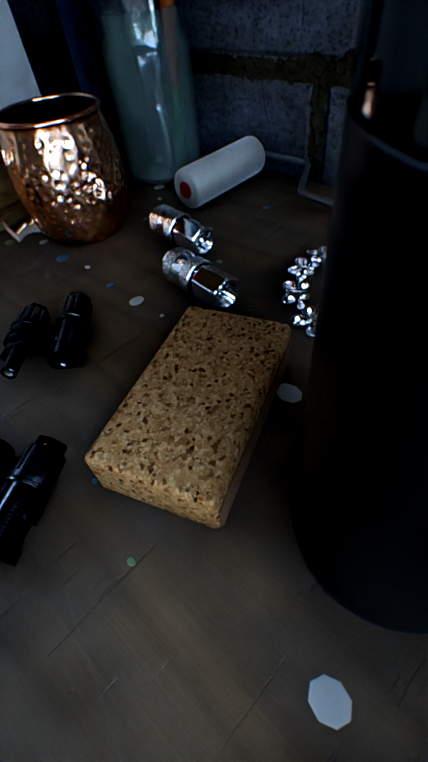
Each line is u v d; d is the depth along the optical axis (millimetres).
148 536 167
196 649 139
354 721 123
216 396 177
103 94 507
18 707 133
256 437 186
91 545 167
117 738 125
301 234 320
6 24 322
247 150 371
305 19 313
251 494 176
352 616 142
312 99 347
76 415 214
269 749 121
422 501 63
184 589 152
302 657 135
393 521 72
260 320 209
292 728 123
